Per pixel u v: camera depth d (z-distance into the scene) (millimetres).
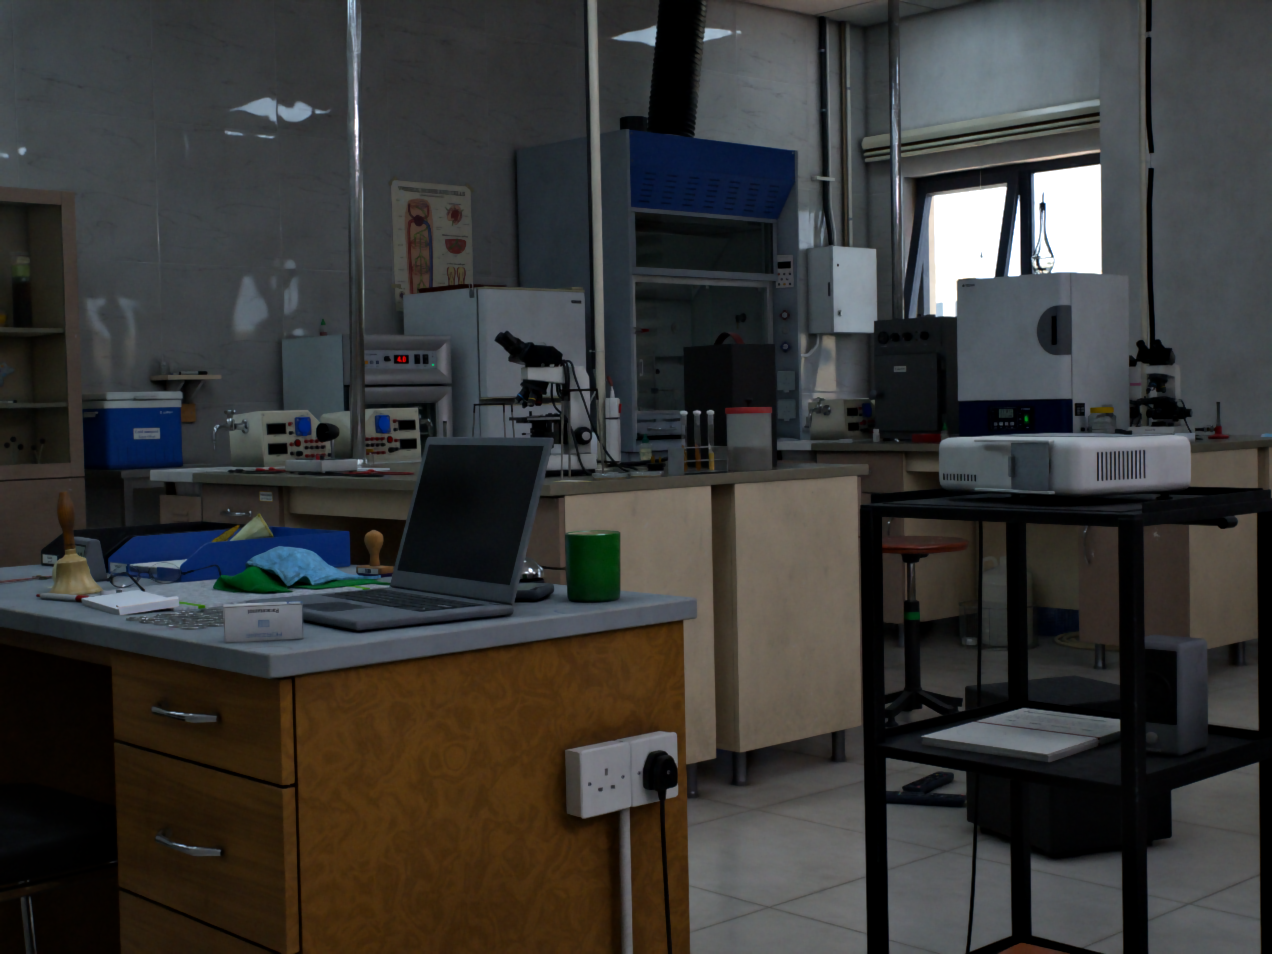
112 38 7151
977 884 3655
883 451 7153
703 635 4484
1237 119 8454
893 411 7448
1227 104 8489
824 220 10229
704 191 8409
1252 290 8434
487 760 2203
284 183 7717
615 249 8089
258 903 2051
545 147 8429
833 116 10270
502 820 2221
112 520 7180
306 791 2020
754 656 4618
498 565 2317
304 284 7795
